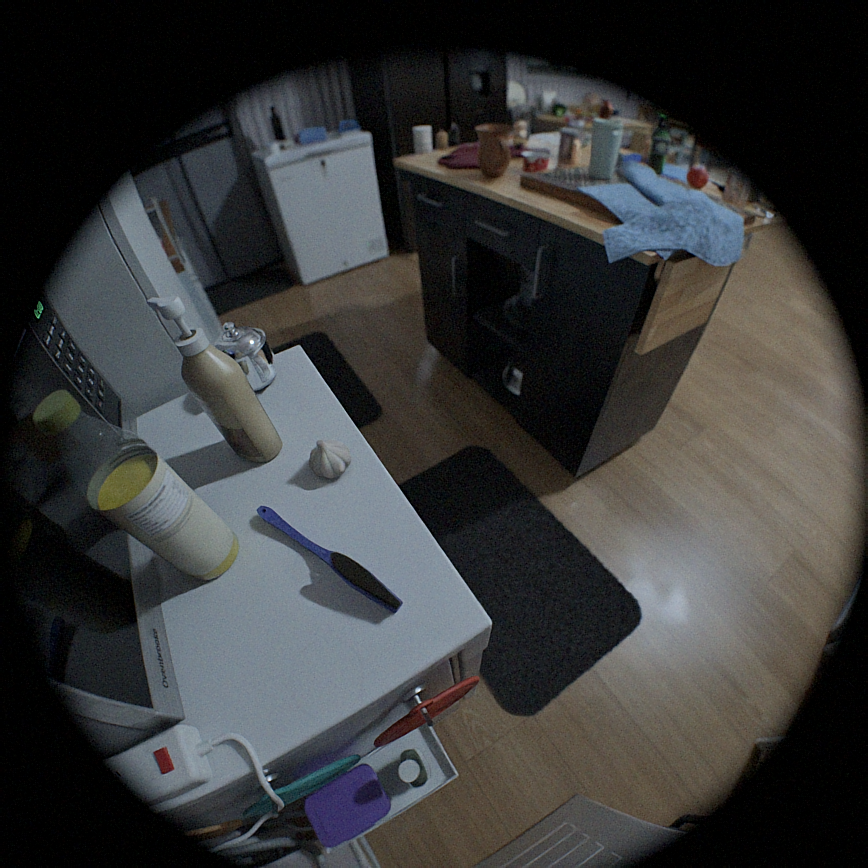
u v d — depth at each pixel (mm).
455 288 1425
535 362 1276
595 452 1324
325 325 2272
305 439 546
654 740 949
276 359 670
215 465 530
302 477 505
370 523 456
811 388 1707
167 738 297
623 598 1188
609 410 1143
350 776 629
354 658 366
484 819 880
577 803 809
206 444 556
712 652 1068
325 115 2281
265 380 598
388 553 431
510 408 1610
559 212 852
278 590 413
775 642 1055
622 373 1021
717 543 1276
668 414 1653
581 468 1363
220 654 374
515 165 1140
